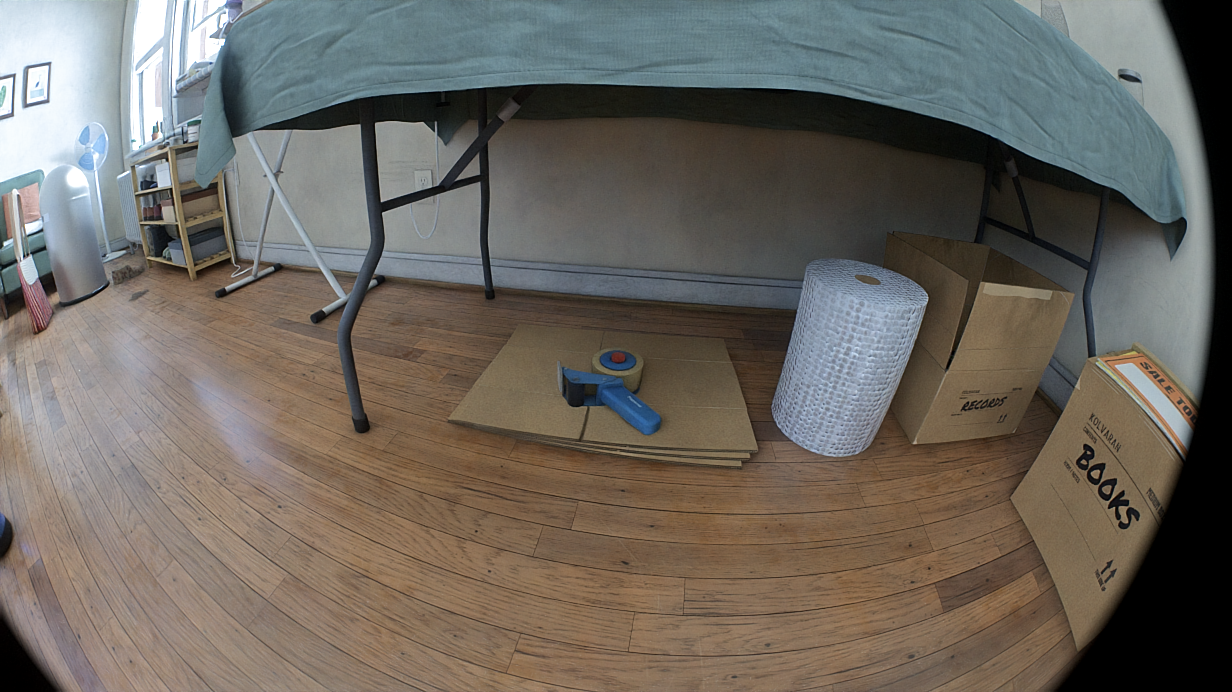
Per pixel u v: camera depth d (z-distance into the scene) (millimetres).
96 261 1157
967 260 644
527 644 306
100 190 1729
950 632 156
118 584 173
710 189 1060
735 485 524
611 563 416
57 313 865
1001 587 157
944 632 162
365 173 578
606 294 1221
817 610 288
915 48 229
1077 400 194
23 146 855
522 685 254
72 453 328
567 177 1151
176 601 216
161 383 660
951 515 330
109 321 905
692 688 234
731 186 1042
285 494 472
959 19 197
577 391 693
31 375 442
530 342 945
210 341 894
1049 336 340
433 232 1320
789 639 263
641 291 1190
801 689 193
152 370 699
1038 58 162
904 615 223
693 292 1150
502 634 317
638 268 1186
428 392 780
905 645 181
